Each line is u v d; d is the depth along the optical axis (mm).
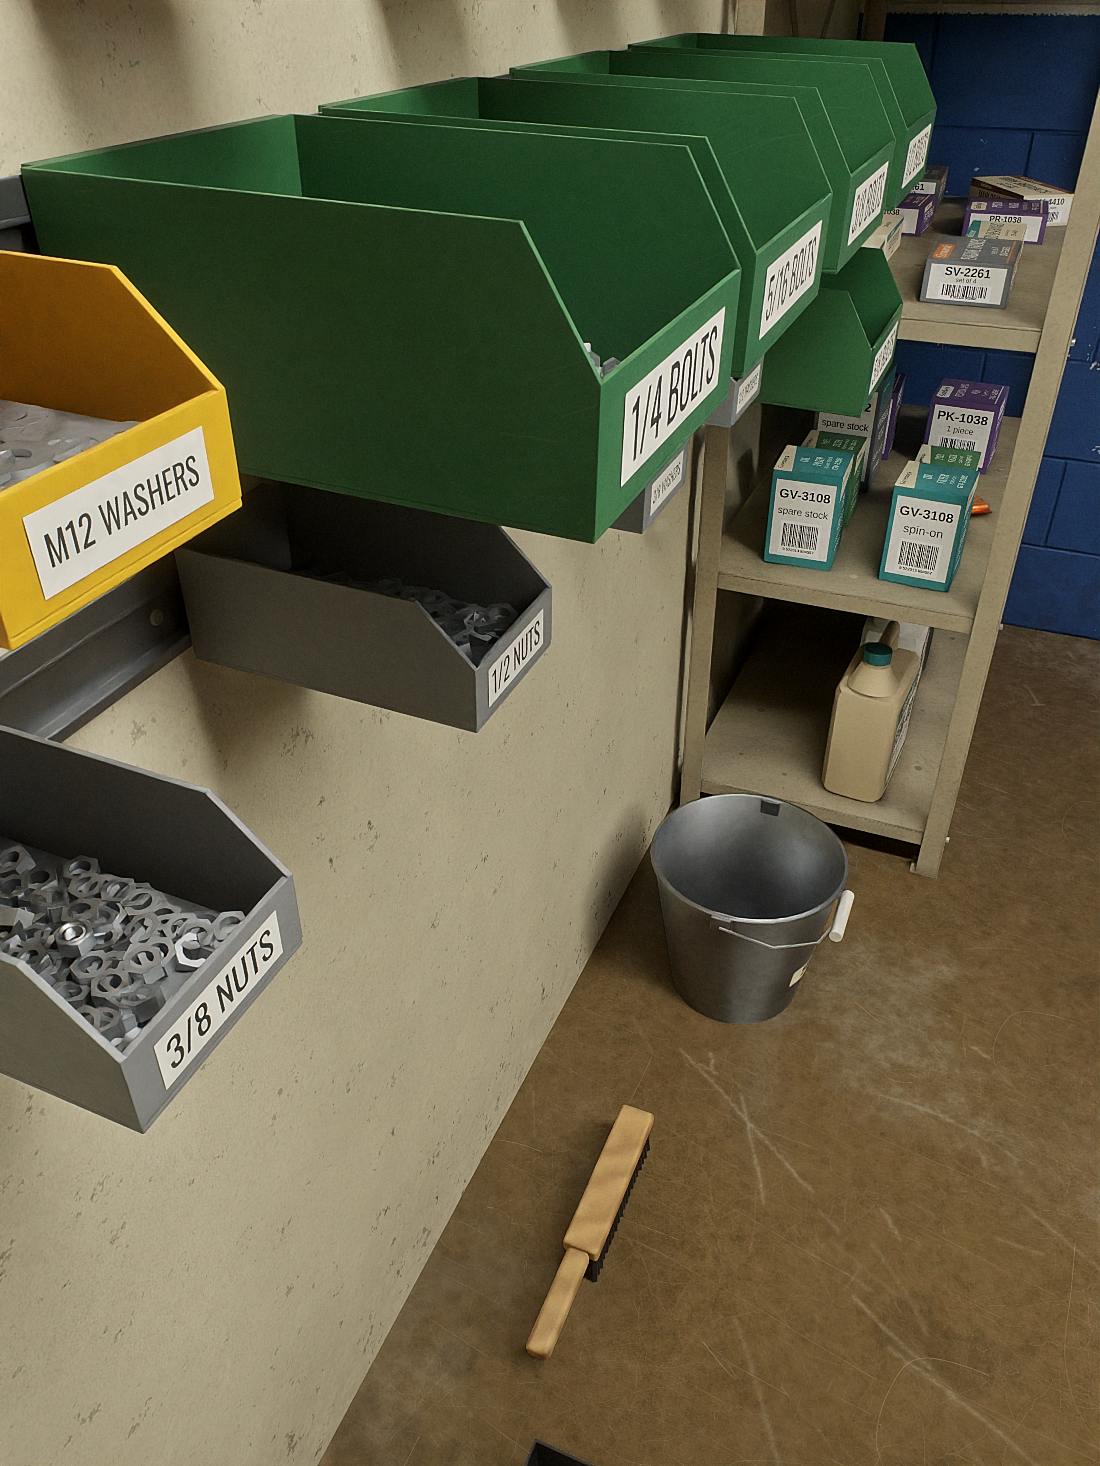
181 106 587
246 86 628
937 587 1690
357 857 955
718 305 570
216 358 503
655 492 832
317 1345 1102
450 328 450
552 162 602
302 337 479
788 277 707
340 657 629
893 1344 1266
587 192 604
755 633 2494
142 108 563
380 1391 1229
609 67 1043
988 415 2005
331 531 715
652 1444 1183
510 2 881
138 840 492
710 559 1742
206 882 489
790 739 2081
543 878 1449
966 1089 1548
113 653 624
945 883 1889
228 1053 832
